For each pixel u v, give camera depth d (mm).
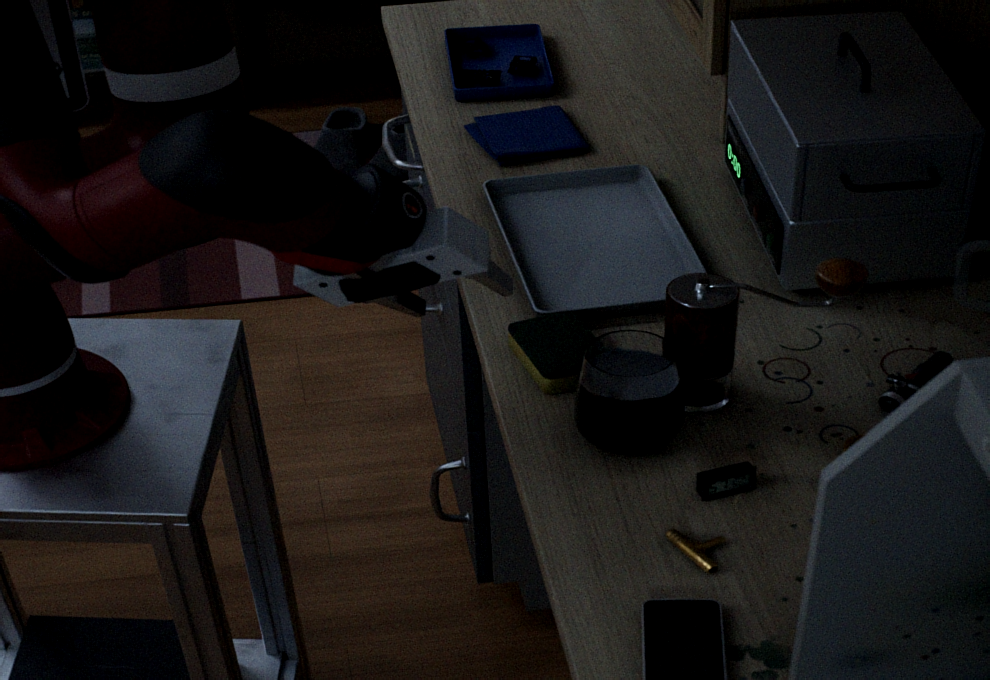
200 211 1280
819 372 1776
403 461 2886
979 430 1099
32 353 1751
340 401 3010
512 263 1937
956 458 1175
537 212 2009
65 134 1360
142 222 1292
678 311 1647
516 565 2536
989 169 2062
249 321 3192
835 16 1927
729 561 1572
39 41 1371
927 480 1187
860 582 1259
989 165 2069
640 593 1545
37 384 1778
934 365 1751
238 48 3582
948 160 1757
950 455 1172
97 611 2637
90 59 3644
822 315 1850
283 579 2259
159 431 1839
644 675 1454
